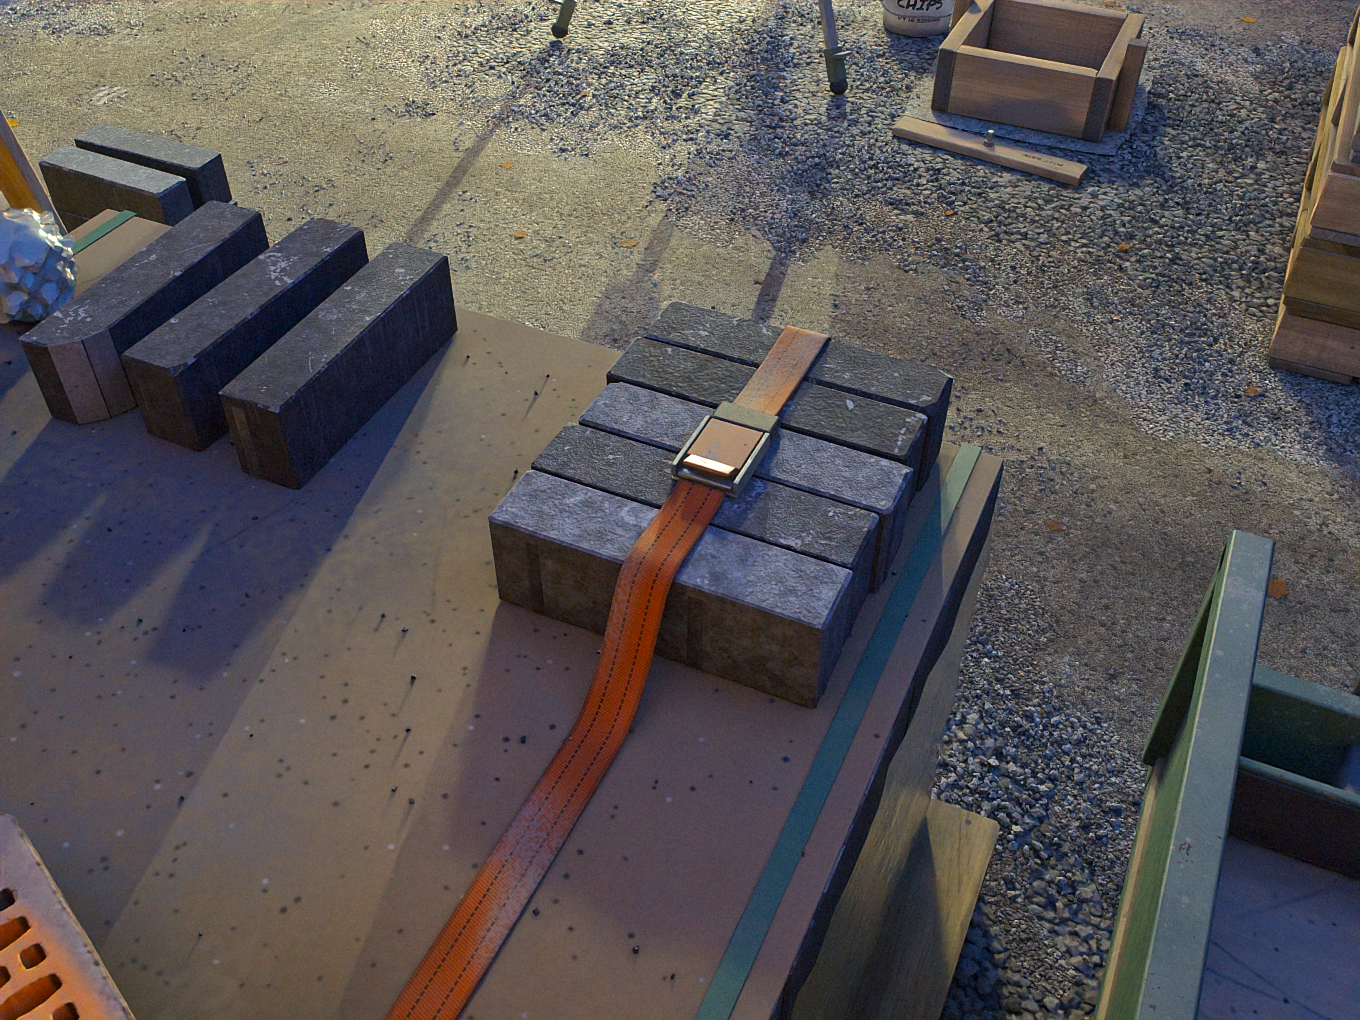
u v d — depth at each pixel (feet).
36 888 2.186
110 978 2.091
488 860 2.465
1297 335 6.854
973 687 5.354
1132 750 5.118
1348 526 6.084
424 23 10.480
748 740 2.687
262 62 9.894
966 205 8.339
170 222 6.207
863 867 2.993
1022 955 4.476
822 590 2.643
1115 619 5.634
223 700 2.757
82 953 2.098
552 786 2.591
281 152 8.808
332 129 9.067
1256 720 3.320
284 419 3.110
